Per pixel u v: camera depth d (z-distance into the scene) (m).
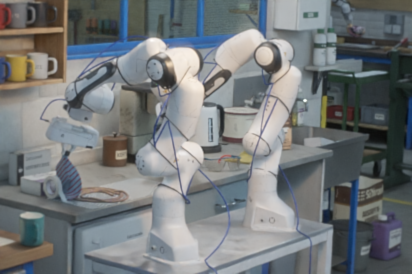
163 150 3.537
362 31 10.952
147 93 4.546
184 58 3.491
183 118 3.501
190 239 3.606
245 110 5.211
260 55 3.914
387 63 10.235
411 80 8.108
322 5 5.731
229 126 5.152
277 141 4.046
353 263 5.827
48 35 4.213
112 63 3.616
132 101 4.562
